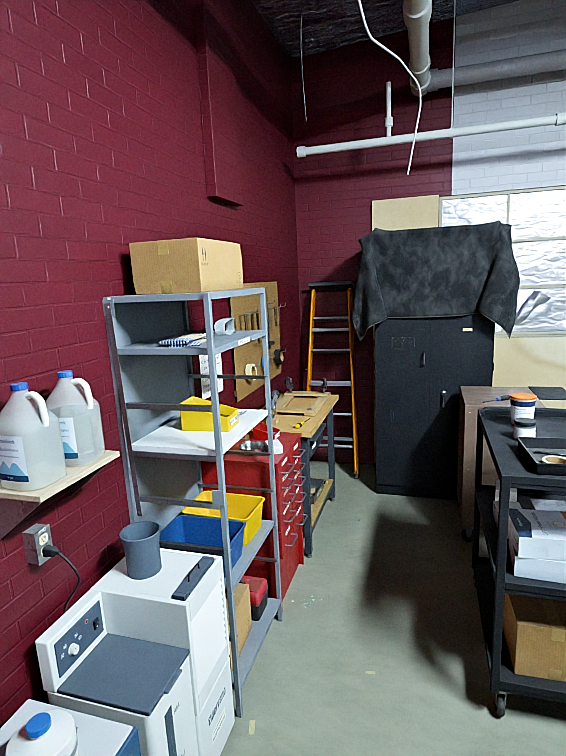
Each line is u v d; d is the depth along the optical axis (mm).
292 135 4224
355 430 4310
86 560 1725
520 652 1953
